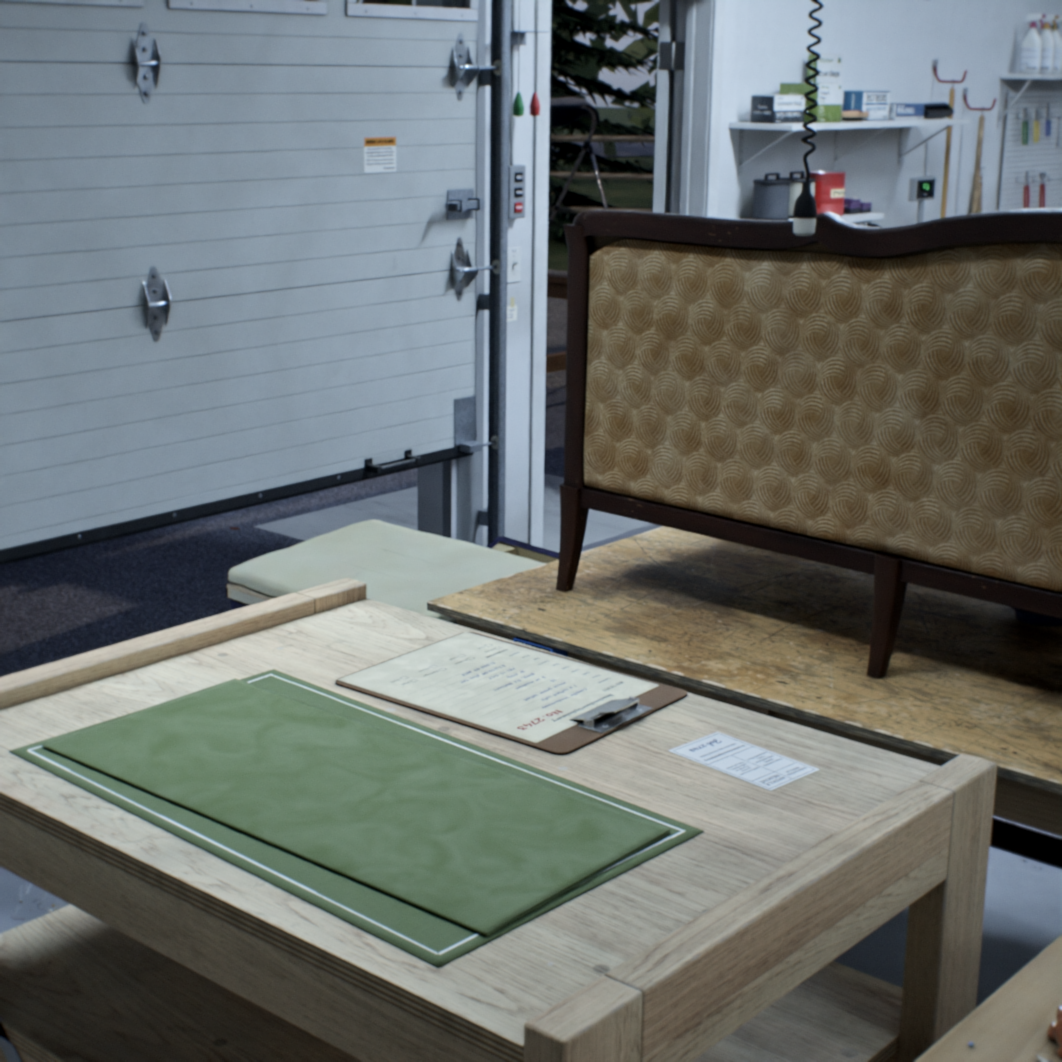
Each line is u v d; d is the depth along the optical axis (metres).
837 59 6.802
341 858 1.451
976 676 3.026
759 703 2.917
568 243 3.332
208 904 1.403
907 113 7.079
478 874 1.425
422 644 2.007
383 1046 1.292
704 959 1.279
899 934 3.607
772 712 2.952
